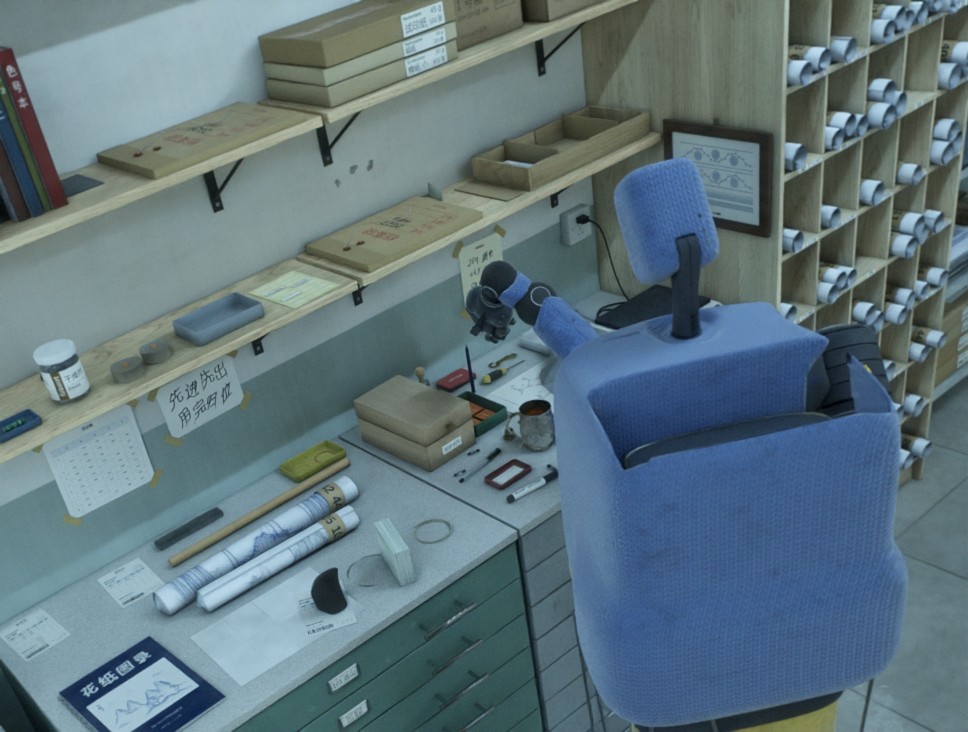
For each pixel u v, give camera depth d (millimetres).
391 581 2217
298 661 2068
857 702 2910
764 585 1426
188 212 2266
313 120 2074
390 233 2422
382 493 2488
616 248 3030
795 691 1527
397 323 2733
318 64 2084
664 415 1486
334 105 2108
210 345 2144
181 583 2248
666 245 1447
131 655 2162
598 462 1380
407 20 2139
